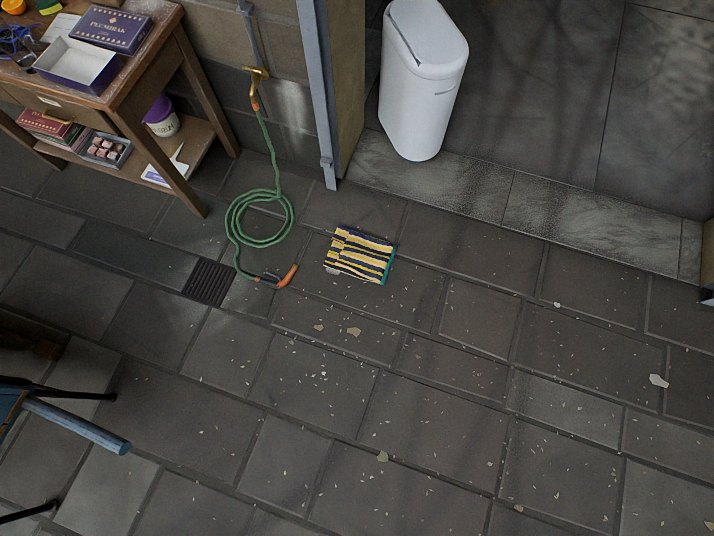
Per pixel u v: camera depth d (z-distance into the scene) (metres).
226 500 1.506
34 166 2.047
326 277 1.820
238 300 1.783
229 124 1.915
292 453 1.561
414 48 1.507
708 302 1.733
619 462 1.541
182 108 1.929
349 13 1.342
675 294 1.777
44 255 1.870
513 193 1.966
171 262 1.851
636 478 1.521
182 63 1.485
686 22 2.370
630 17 2.388
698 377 1.651
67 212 1.954
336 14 1.233
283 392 1.641
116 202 1.968
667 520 1.472
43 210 1.955
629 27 2.359
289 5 1.188
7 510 1.500
